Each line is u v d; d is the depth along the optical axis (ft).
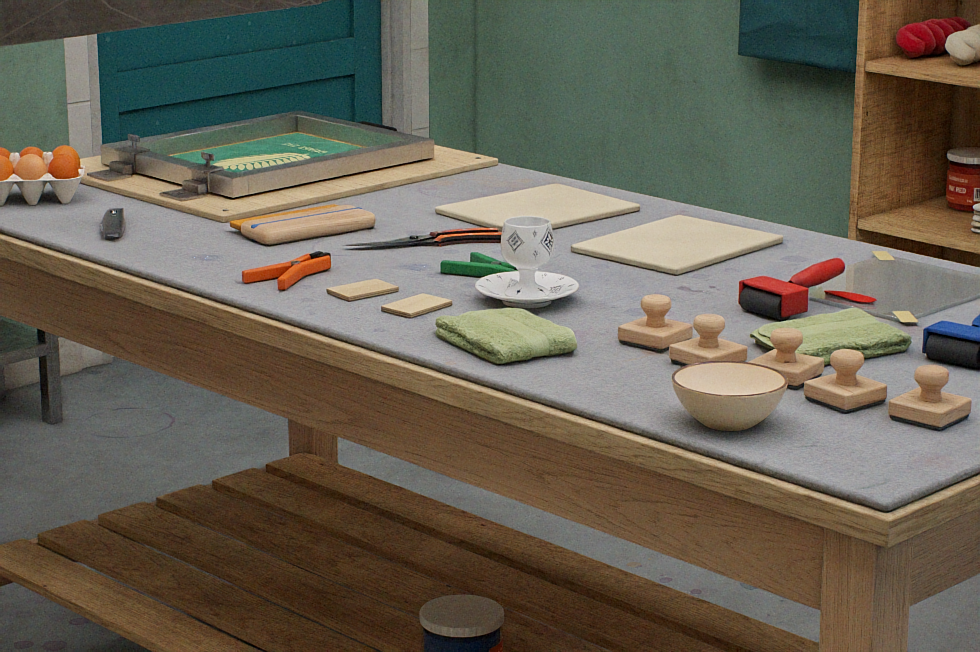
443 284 10.397
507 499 15.831
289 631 11.719
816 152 18.496
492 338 9.262
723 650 11.503
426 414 9.487
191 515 13.363
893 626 7.979
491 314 9.612
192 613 12.044
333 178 12.330
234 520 13.223
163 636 11.658
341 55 20.332
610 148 20.137
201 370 10.585
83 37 18.044
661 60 19.503
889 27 16.660
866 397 8.658
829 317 9.553
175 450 16.802
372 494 13.635
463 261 10.546
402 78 20.574
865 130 16.709
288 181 12.066
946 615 13.927
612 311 9.970
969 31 16.250
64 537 12.967
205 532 13.042
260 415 17.579
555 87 20.477
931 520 7.860
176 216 11.654
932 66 16.326
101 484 16.111
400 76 20.588
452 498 15.848
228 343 10.391
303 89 20.157
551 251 10.003
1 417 17.528
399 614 11.927
